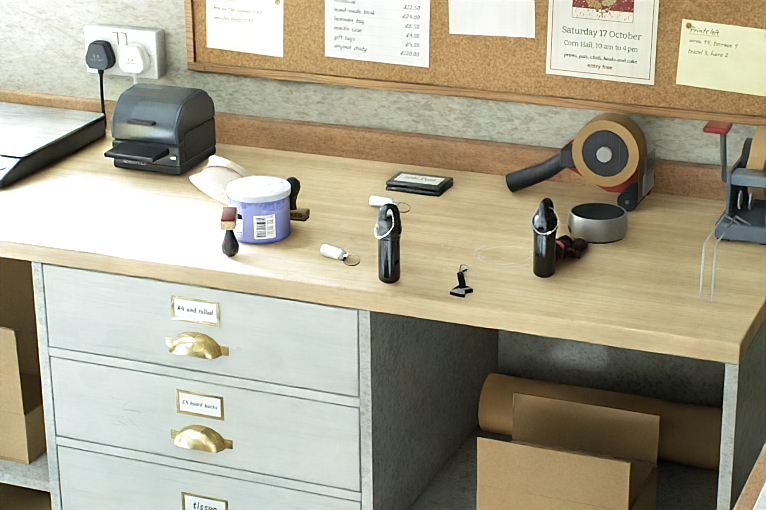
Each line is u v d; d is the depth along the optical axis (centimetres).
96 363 275.1
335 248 263.7
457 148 303.1
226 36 314.4
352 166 306.7
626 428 269.6
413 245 269.5
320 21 306.6
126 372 273.0
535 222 252.7
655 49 285.5
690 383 299.9
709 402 299.7
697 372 298.8
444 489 283.7
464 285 252.1
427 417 281.4
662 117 290.4
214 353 263.6
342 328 255.7
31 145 304.4
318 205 287.4
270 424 265.9
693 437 285.2
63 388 278.6
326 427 262.3
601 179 283.1
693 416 286.7
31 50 332.8
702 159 290.1
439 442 288.3
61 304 273.5
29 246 272.2
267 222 269.4
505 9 293.1
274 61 312.5
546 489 259.5
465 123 304.0
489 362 307.7
